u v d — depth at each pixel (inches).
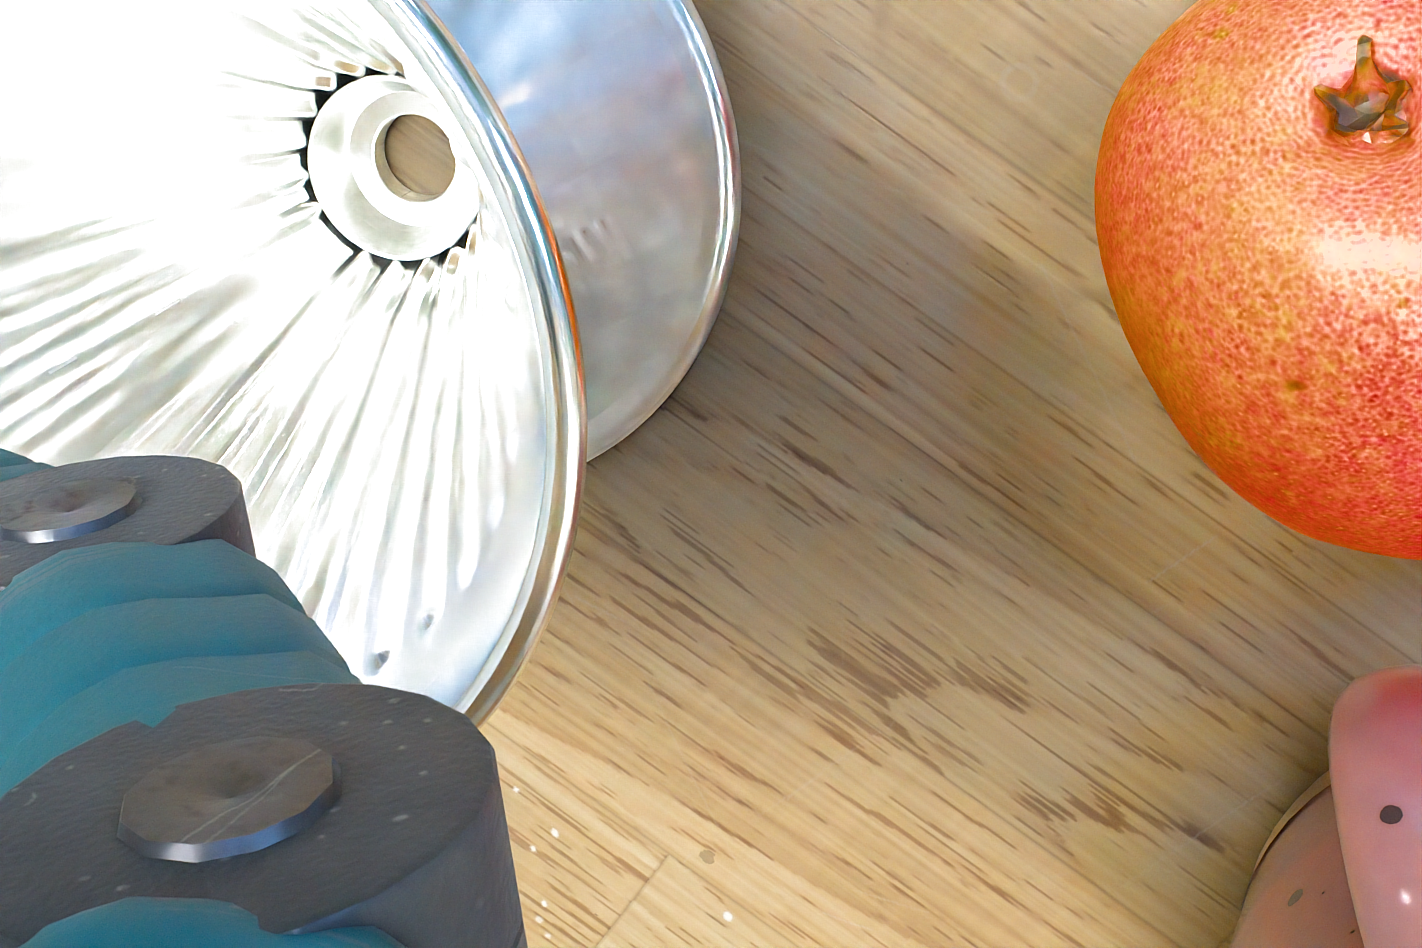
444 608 9.01
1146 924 12.32
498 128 7.51
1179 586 11.48
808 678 12.39
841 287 11.42
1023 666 11.94
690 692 12.67
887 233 11.23
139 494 3.90
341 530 10.17
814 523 12.00
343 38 10.50
